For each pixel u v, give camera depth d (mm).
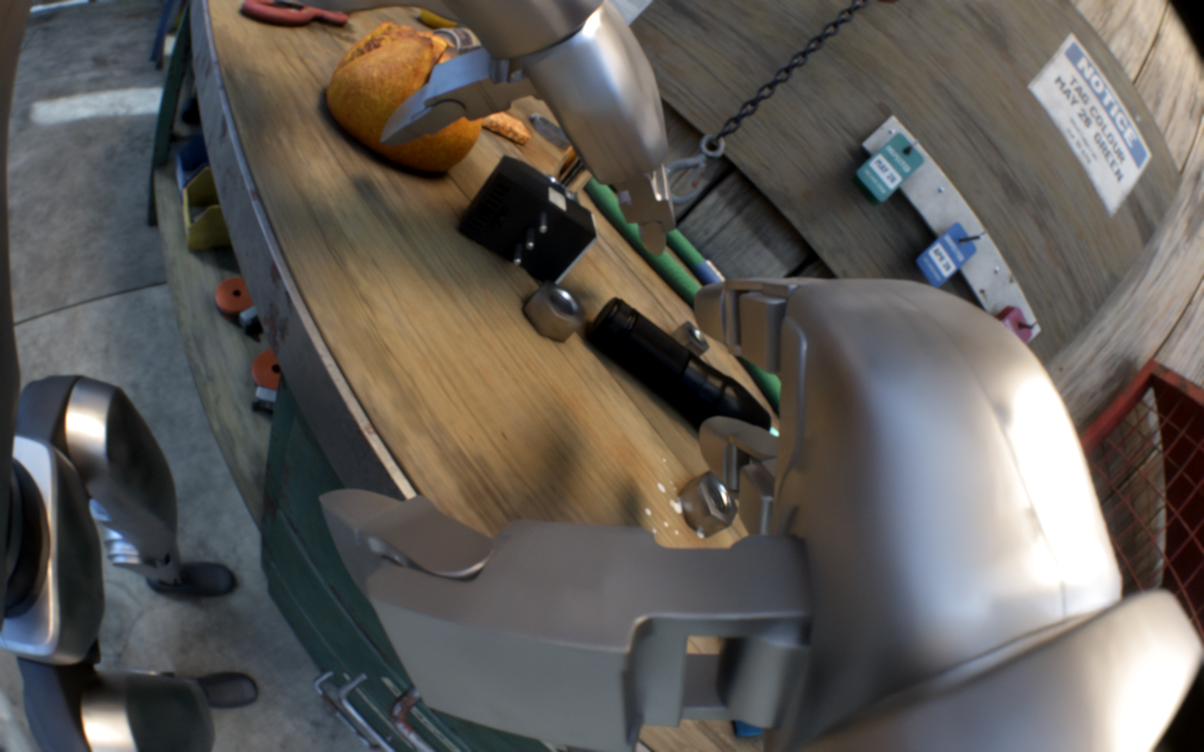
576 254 261
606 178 187
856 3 351
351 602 259
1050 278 341
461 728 241
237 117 172
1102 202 245
